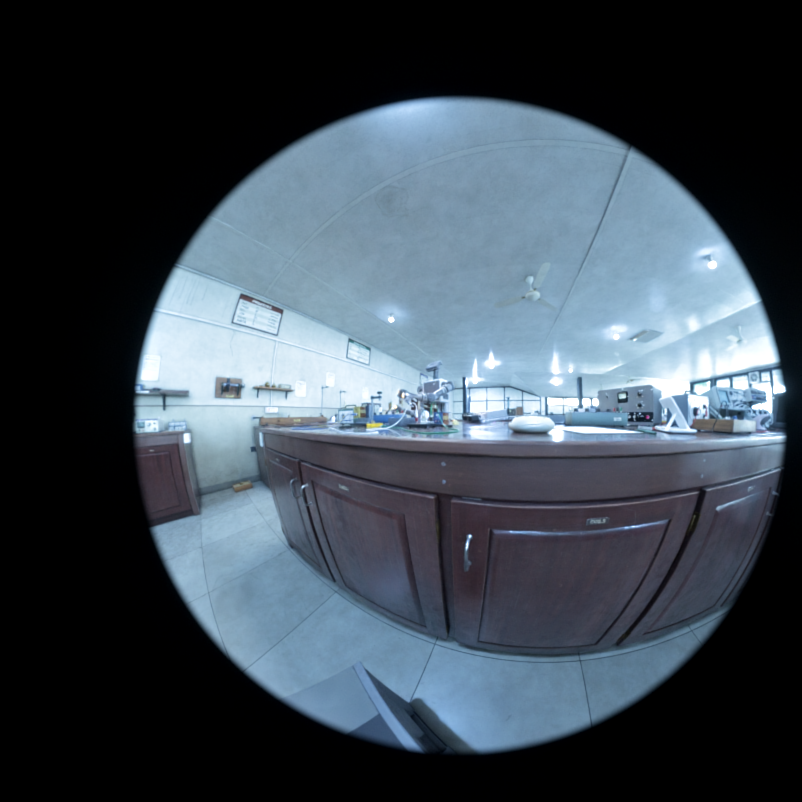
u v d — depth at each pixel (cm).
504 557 28.2
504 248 134.2
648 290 123.9
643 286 122.2
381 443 33.9
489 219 98.1
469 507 29.7
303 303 177.3
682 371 276.4
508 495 29.0
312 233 77.4
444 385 177.7
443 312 279.2
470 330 352.6
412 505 33.3
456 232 115.6
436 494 33.9
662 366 321.0
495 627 29.6
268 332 150.9
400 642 35.5
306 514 50.1
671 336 196.0
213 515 55.4
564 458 26.0
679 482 18.1
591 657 20.3
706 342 136.1
